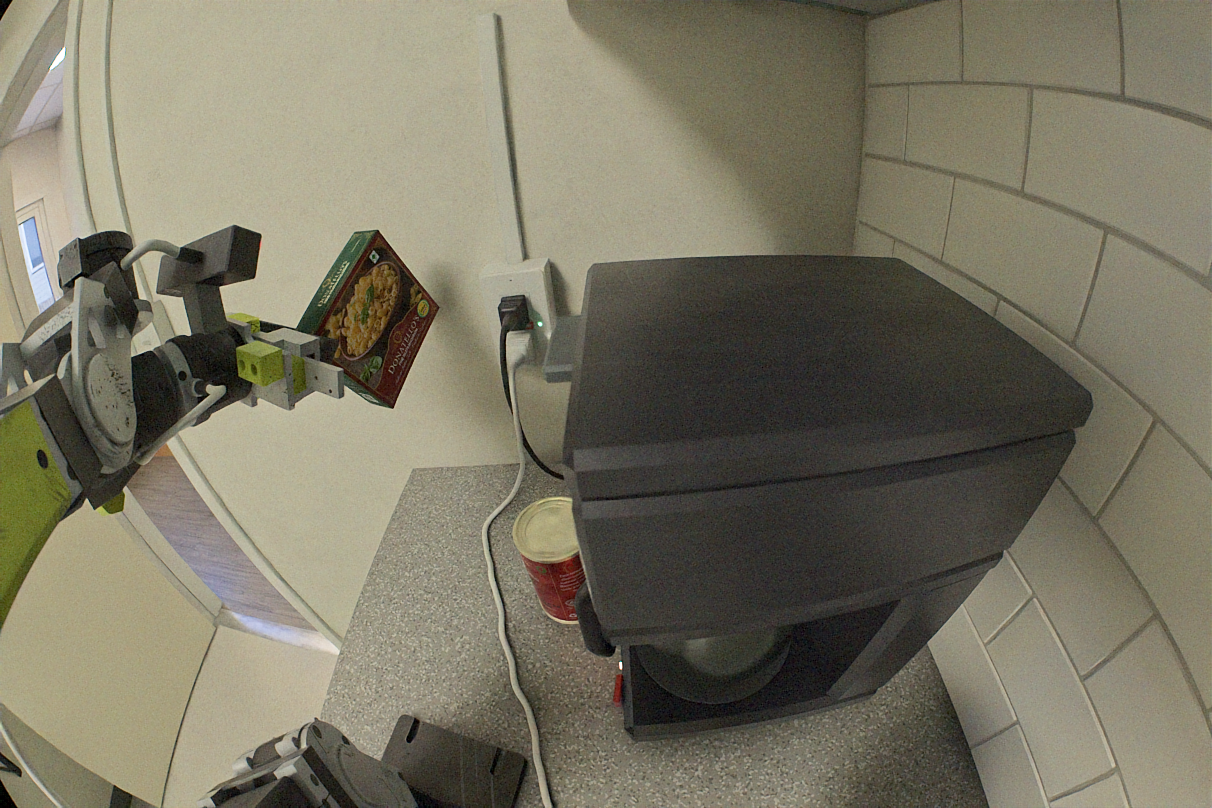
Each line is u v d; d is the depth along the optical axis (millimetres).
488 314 452
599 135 393
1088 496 168
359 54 309
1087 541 164
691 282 214
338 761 147
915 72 267
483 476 581
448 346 515
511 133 384
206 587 1137
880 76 318
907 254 352
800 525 131
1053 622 181
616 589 144
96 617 513
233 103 297
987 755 205
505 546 480
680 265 239
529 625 395
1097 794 84
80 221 276
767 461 113
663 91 370
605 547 130
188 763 591
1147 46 57
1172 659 77
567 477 116
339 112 341
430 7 294
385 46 310
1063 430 120
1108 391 153
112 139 241
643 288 210
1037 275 202
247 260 189
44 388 51
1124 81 86
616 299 199
